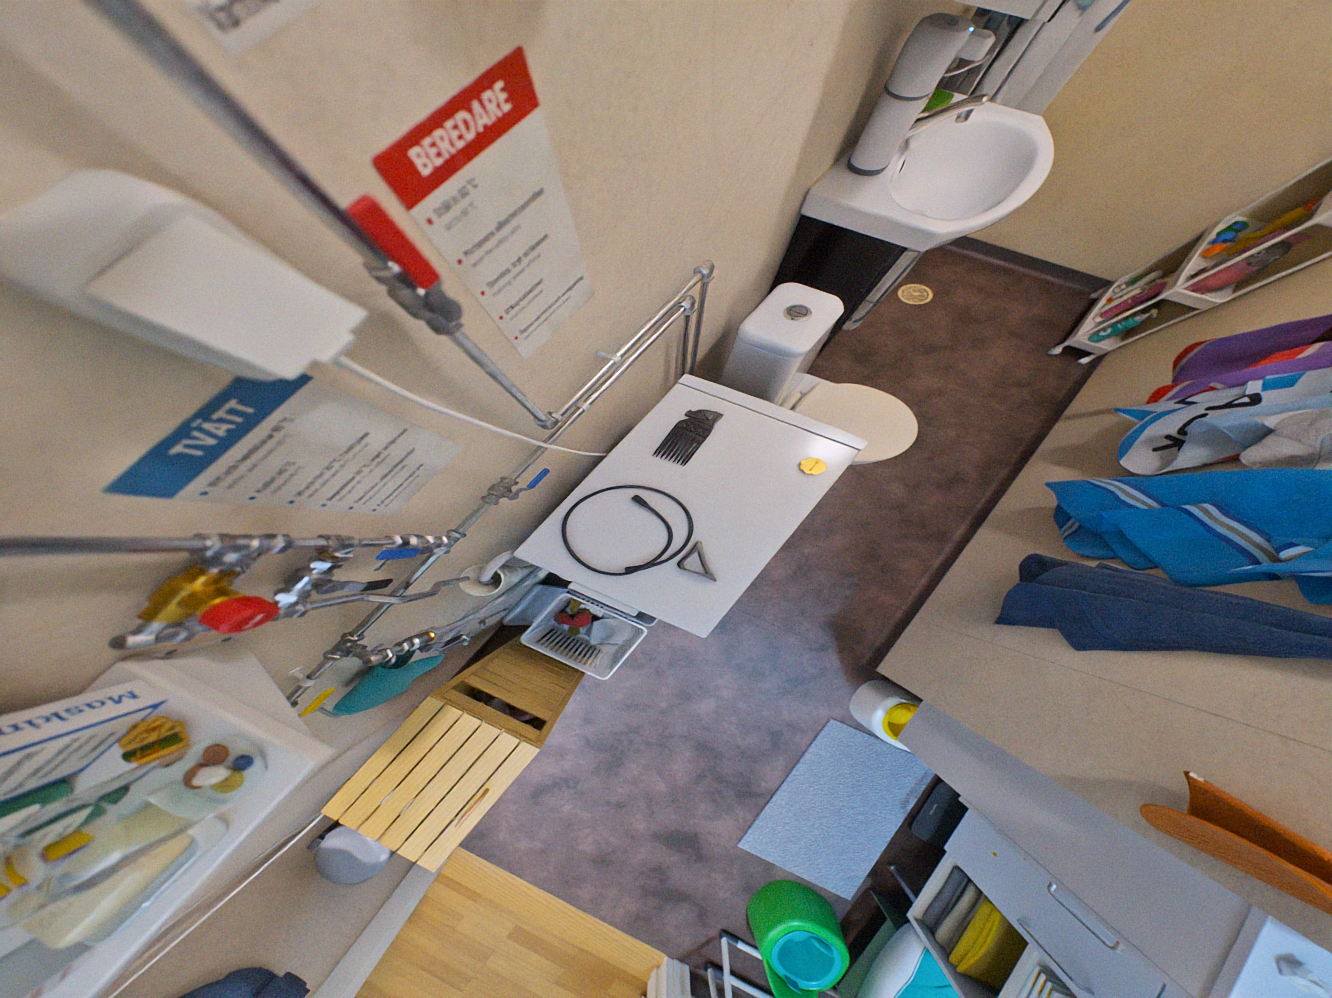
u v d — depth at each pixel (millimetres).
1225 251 1256
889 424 1077
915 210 819
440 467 408
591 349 487
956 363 1604
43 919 208
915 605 1363
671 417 655
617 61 250
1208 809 518
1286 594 629
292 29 143
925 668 1123
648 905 1215
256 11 134
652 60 269
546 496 753
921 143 738
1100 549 937
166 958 791
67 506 189
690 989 1124
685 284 520
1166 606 705
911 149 727
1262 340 877
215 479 234
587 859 1243
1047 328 1630
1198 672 647
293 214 179
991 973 924
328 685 573
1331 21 889
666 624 1393
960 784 848
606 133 281
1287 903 445
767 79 385
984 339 1625
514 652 1170
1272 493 689
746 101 383
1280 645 566
